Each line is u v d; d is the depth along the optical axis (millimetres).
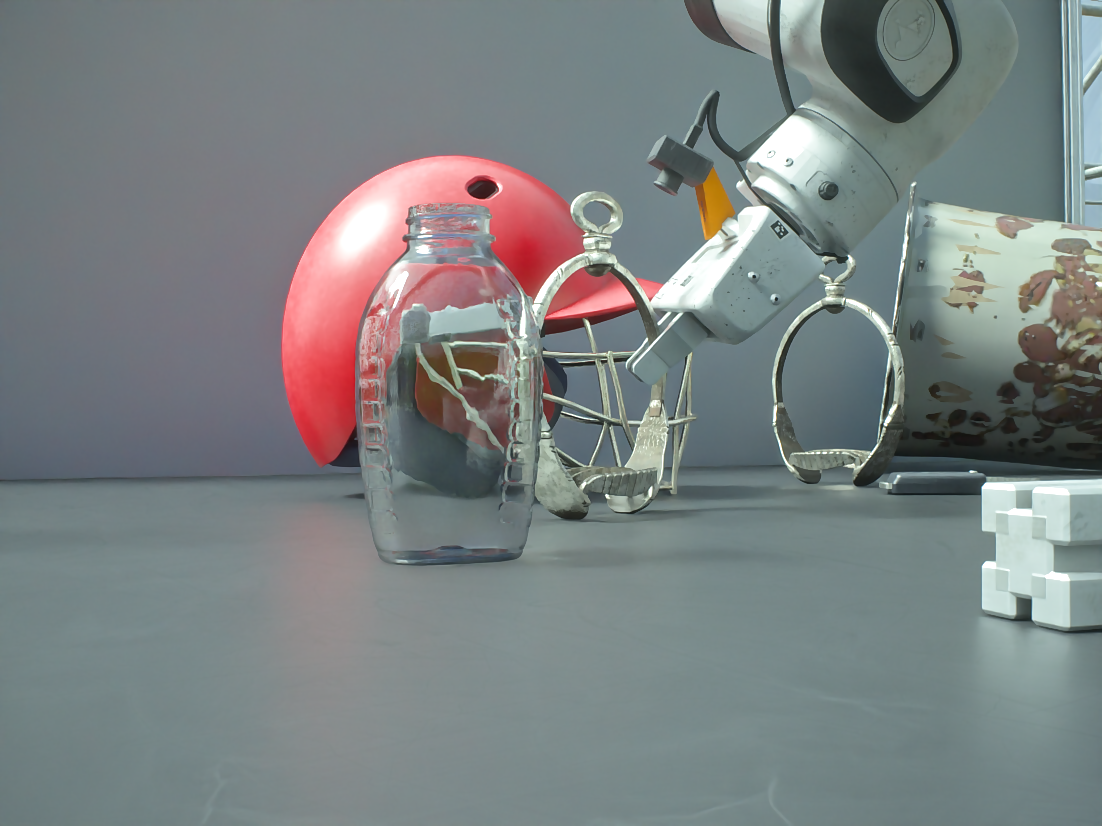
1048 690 298
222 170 1354
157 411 1334
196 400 1346
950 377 1260
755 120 1540
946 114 823
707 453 1520
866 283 1585
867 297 1585
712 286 760
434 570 537
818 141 820
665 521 769
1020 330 1239
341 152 1392
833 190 806
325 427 960
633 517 799
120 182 1323
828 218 819
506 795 220
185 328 1343
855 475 1093
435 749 251
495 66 1444
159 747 252
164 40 1336
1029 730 261
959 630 381
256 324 1364
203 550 618
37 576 519
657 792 222
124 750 250
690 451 1514
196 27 1346
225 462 1354
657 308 919
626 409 1490
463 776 232
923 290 1254
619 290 978
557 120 1465
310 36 1382
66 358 1307
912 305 1253
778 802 215
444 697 297
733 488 1090
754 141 859
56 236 1304
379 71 1404
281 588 483
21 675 322
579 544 639
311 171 1382
